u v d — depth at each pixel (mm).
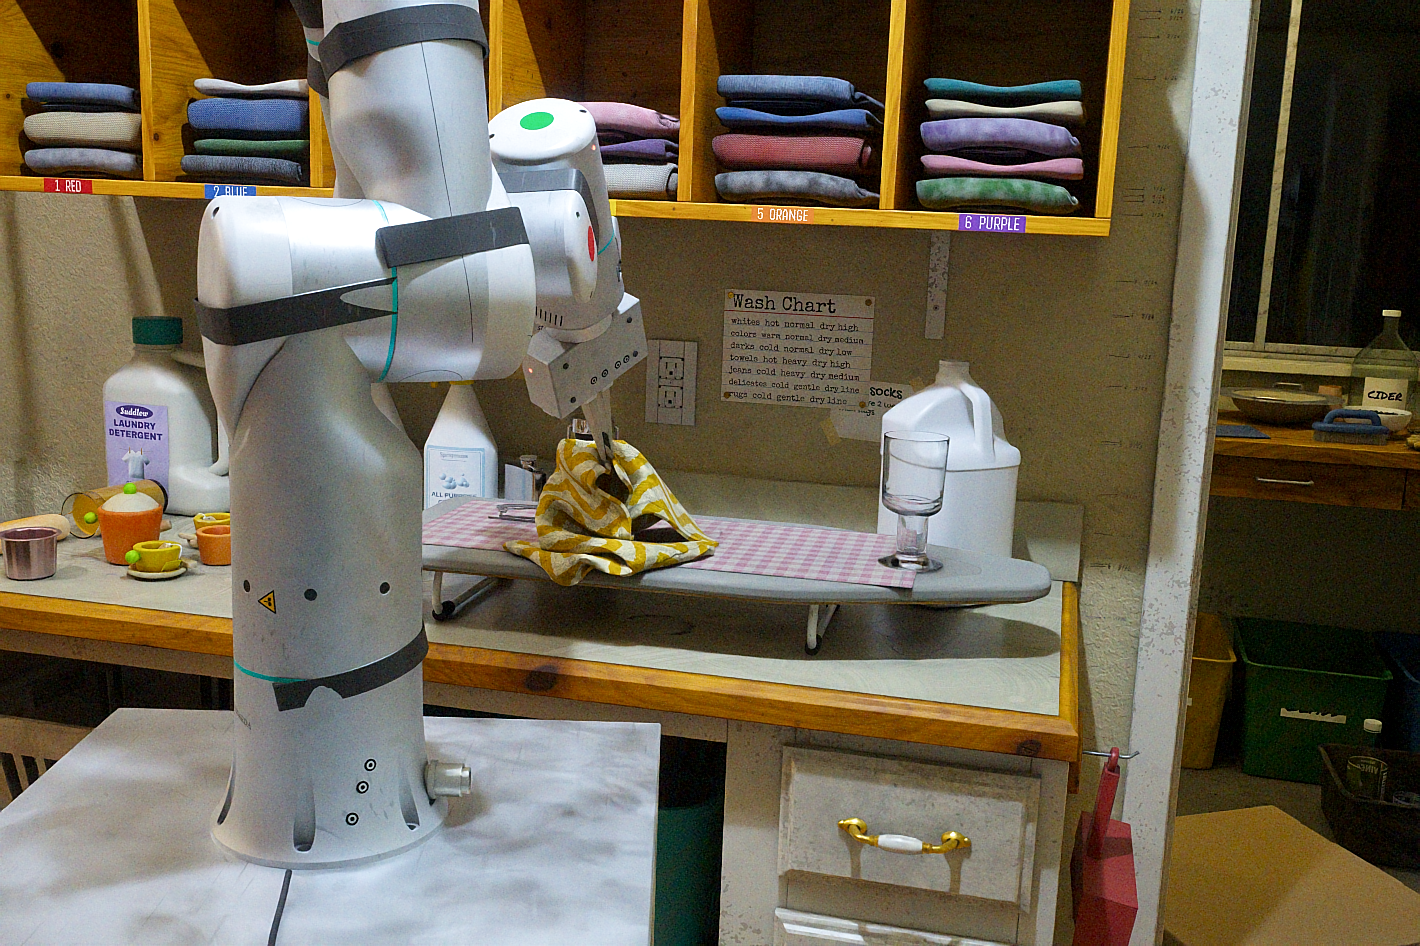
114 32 1976
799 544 1586
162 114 1735
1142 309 1754
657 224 1884
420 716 969
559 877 910
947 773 1358
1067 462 1807
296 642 897
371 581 905
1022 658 1489
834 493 1867
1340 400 3625
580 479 1477
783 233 1845
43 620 1556
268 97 1742
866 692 1363
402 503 916
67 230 2101
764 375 1882
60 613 1549
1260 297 3944
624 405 1938
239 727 933
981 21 1736
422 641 958
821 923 1417
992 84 1746
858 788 1376
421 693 971
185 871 898
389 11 905
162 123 1737
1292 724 3496
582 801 1027
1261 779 3537
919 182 1544
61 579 1641
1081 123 1581
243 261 839
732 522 1681
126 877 887
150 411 1959
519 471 1880
